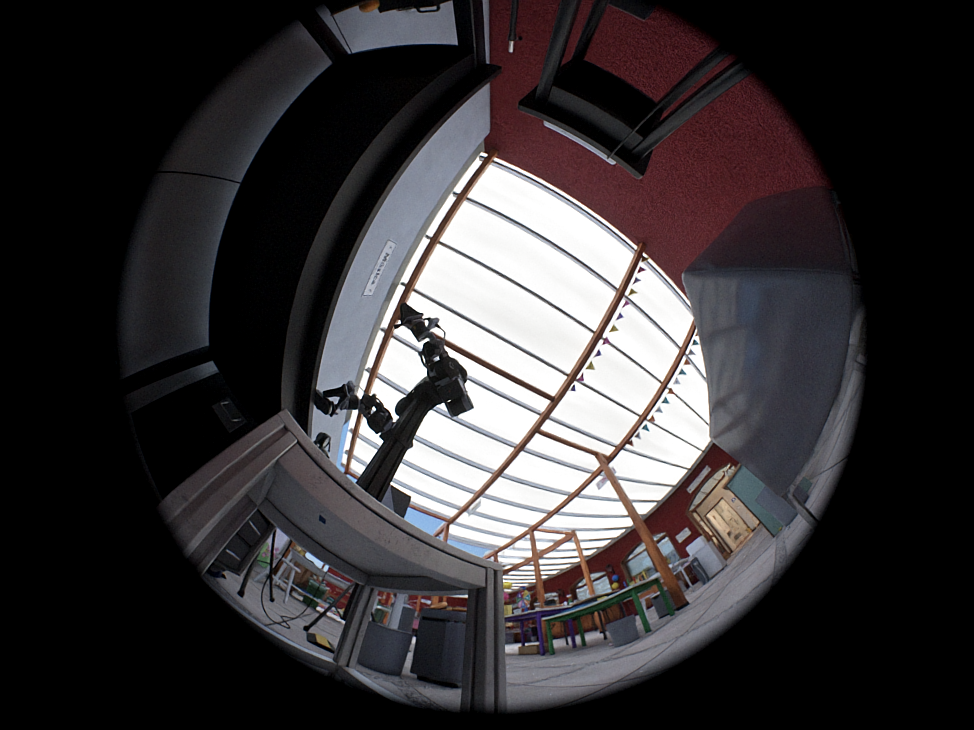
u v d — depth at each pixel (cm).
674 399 317.2
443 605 48.0
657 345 290.8
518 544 404.0
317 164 32.2
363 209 36.0
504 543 398.4
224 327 40.9
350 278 143.1
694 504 365.9
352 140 31.4
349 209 33.5
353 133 30.8
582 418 314.8
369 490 33.3
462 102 31.1
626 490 373.3
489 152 217.6
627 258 265.1
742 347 24.0
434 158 140.7
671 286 260.5
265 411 44.0
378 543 14.0
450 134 130.5
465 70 23.8
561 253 264.7
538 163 210.5
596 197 216.5
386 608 165.5
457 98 29.7
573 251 265.6
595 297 277.6
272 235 35.7
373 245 148.7
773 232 11.8
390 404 311.1
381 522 16.7
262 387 45.1
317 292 37.9
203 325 32.6
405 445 53.0
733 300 22.9
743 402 26.4
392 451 47.6
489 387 295.3
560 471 338.2
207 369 37.6
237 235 33.0
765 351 17.4
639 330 286.2
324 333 42.3
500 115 146.3
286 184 32.5
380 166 32.6
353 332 189.9
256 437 10.9
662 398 313.2
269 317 40.4
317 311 40.3
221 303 36.5
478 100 114.9
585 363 273.4
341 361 189.1
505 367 297.5
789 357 11.0
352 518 14.3
